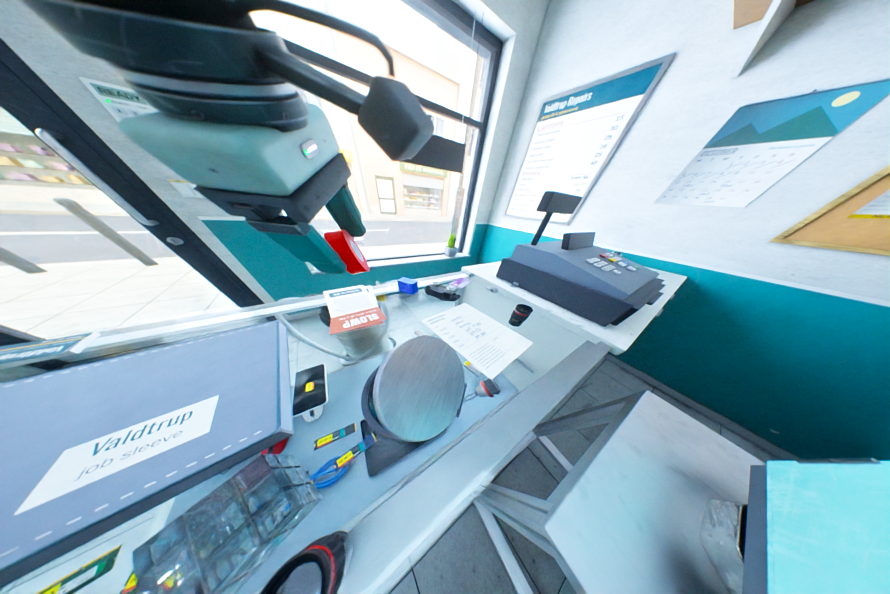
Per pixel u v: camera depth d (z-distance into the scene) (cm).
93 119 59.4
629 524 22.9
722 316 87.2
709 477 27.9
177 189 76.4
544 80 110.1
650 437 32.3
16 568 11.0
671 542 21.9
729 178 73.5
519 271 57.6
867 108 52.8
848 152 56.6
